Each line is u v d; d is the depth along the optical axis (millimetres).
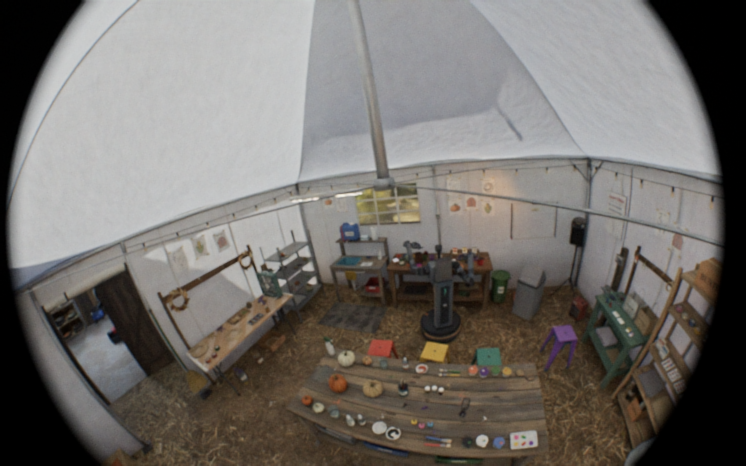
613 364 1095
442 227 3733
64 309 2233
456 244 3724
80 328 2535
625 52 333
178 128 1061
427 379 1582
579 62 678
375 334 3254
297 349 3091
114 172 816
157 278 1919
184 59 762
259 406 2037
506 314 2986
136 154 897
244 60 1096
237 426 1698
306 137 2679
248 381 2433
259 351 3056
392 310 3783
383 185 948
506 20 878
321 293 4699
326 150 2888
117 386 1632
